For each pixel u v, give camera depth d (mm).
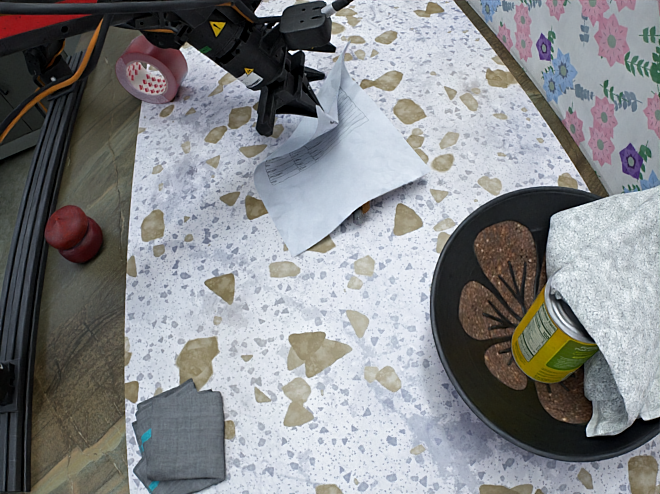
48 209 632
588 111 502
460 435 403
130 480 424
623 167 461
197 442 416
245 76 440
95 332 523
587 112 505
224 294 521
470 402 332
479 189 539
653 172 406
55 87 313
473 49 680
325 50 600
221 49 406
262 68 435
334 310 490
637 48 370
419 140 594
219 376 471
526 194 423
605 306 302
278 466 415
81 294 556
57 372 503
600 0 399
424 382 435
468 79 643
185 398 444
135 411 463
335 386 447
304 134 584
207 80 740
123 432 454
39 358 517
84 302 549
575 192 413
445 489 379
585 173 528
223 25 390
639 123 408
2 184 1884
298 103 506
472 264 422
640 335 292
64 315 544
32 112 1725
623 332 290
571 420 341
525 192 422
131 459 436
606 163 495
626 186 464
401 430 415
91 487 425
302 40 398
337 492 394
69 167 692
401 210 541
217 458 409
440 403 422
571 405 359
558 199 420
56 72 724
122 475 429
